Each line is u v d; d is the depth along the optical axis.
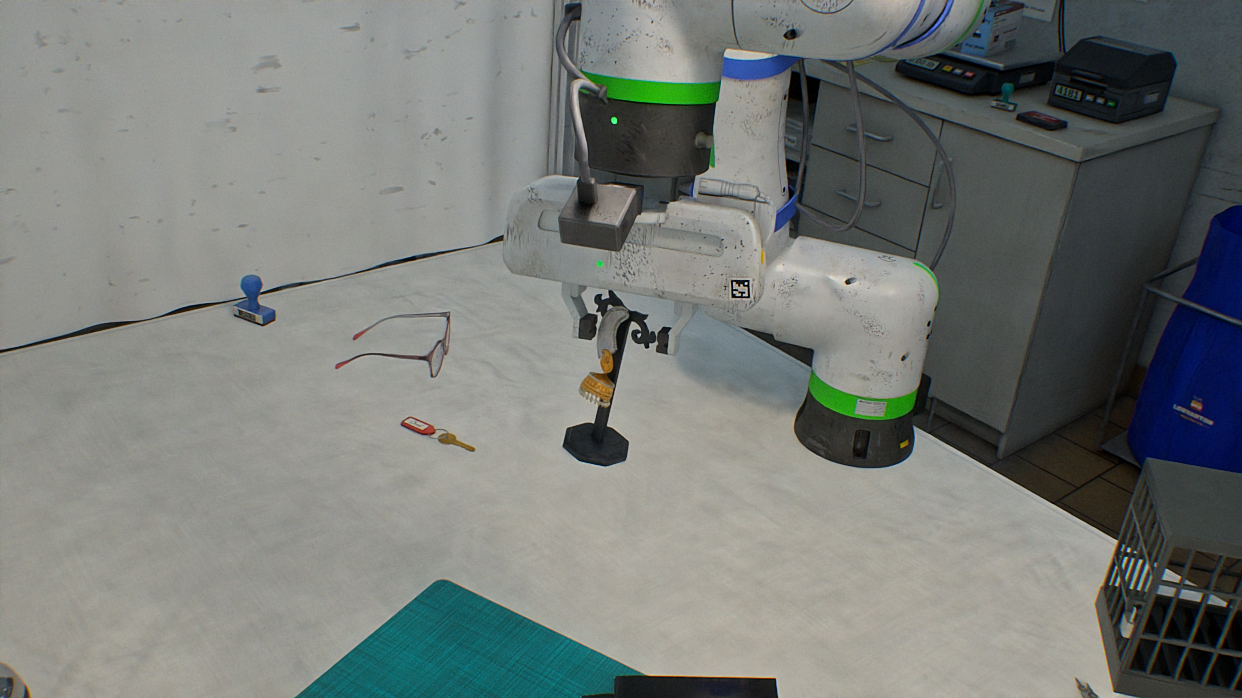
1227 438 2.882
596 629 1.136
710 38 0.771
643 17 0.759
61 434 1.376
